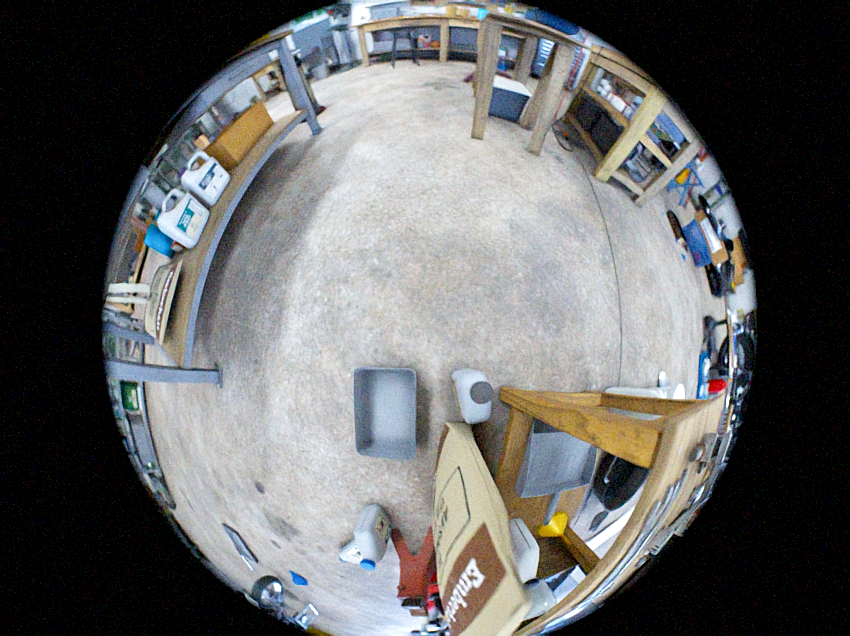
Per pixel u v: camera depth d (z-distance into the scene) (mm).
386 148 743
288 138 832
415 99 866
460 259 635
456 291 617
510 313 605
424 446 541
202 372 462
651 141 283
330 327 601
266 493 481
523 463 415
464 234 651
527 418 443
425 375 577
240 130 389
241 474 488
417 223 659
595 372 568
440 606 201
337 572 399
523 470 402
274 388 566
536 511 388
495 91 622
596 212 688
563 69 233
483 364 580
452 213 666
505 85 595
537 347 587
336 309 610
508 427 470
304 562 396
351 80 1074
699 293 633
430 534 448
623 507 425
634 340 584
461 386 398
